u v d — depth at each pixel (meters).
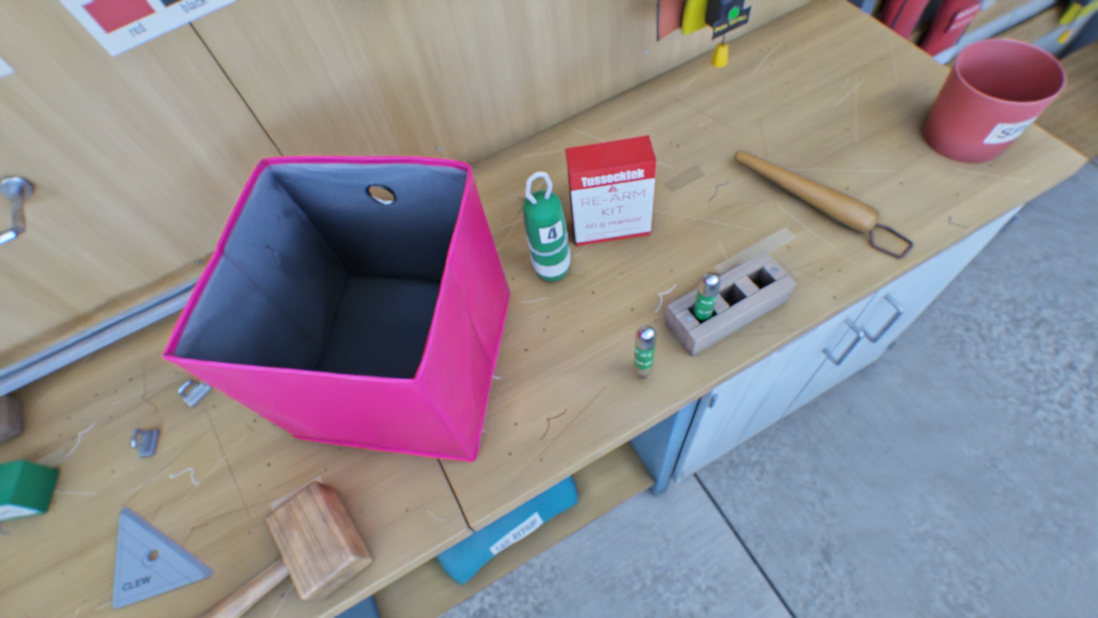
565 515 1.413
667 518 1.516
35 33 0.597
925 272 1.005
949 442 1.537
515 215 0.978
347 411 0.649
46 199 0.725
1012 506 1.446
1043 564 1.378
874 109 1.013
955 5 1.347
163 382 0.886
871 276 0.851
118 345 0.929
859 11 1.145
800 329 0.821
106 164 0.729
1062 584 1.355
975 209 0.890
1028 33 1.779
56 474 0.823
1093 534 1.398
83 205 0.754
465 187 0.649
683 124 1.042
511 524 1.332
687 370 0.808
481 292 0.745
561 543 1.512
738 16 0.872
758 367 0.916
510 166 1.035
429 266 0.868
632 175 0.801
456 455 0.759
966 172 0.926
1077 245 1.786
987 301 1.725
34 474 0.790
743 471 1.555
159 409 0.864
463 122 0.962
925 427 1.563
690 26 0.901
